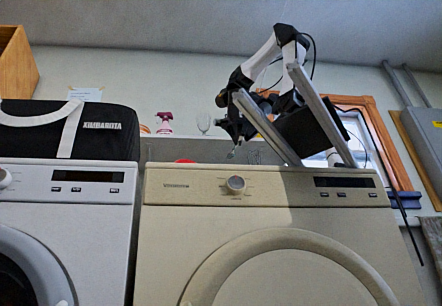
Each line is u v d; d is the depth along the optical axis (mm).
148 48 2283
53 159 878
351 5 2084
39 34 2147
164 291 709
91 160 890
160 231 791
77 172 858
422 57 2421
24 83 1801
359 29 2224
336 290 702
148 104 1977
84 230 771
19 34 1708
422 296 757
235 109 1217
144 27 2156
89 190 831
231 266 713
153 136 1494
